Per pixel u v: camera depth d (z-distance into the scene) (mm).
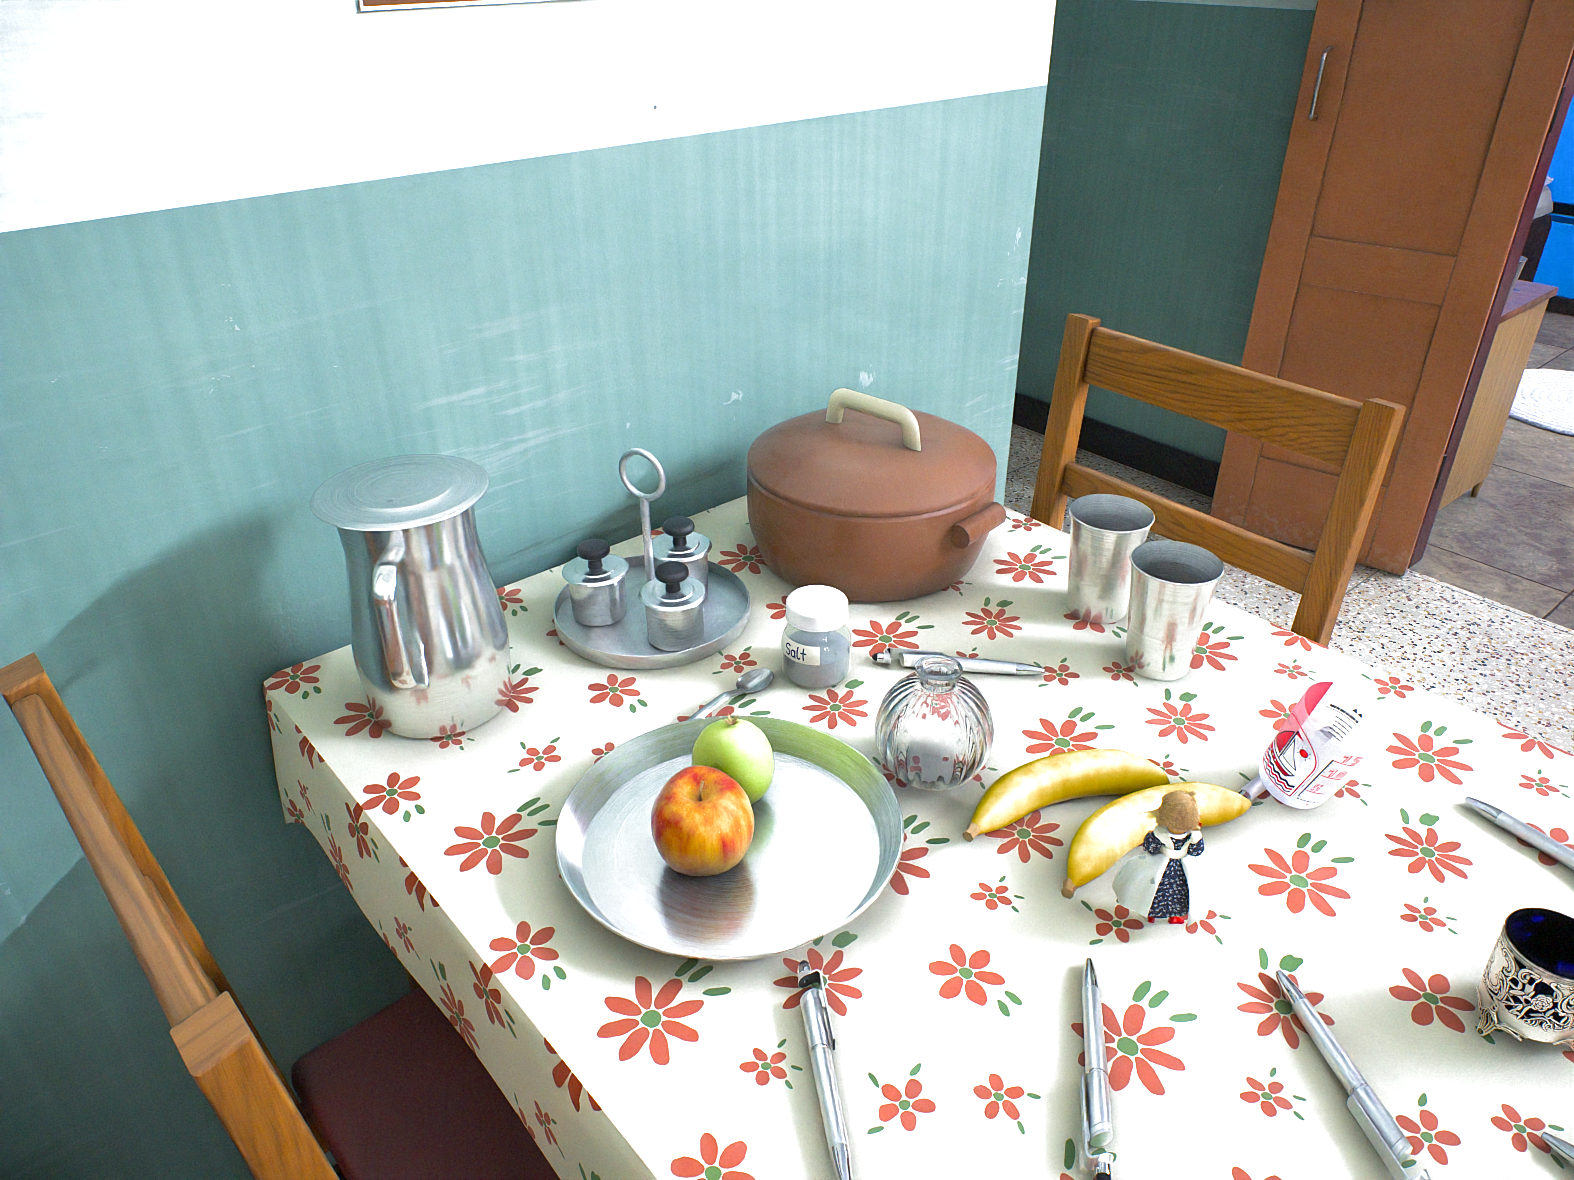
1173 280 2860
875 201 1269
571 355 1085
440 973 788
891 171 1268
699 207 1116
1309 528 2696
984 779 866
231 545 940
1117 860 774
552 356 1072
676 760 883
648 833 813
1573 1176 593
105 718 927
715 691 965
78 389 821
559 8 946
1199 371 1199
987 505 1082
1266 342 2577
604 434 1147
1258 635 1036
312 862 1116
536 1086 690
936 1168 598
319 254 896
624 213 1063
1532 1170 595
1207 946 725
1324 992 694
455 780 867
